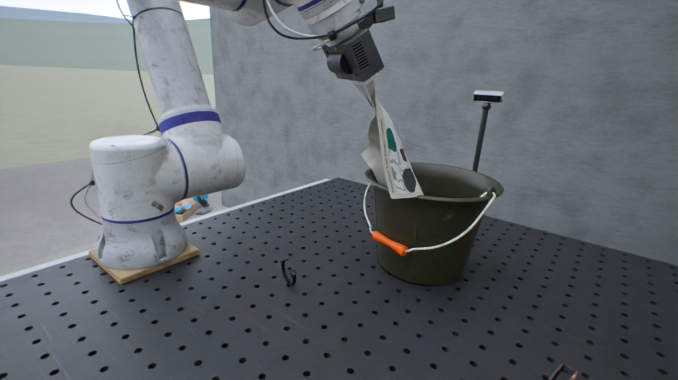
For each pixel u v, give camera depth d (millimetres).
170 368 562
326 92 2315
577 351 637
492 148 1758
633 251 1508
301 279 819
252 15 652
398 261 818
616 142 1459
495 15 1621
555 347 644
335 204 1309
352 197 1394
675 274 920
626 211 1491
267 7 621
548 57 1534
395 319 697
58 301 710
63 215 3014
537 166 1655
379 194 810
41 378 537
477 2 1654
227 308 708
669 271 934
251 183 3036
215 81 3019
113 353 587
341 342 631
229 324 664
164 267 840
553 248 1033
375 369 576
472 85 1749
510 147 1707
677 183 1377
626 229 1505
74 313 678
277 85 2576
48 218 2944
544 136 1610
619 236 1525
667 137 1364
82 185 3783
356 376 561
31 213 3028
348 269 870
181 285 778
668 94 1336
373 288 796
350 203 1326
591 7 1413
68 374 545
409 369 579
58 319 661
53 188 3654
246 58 2715
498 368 590
